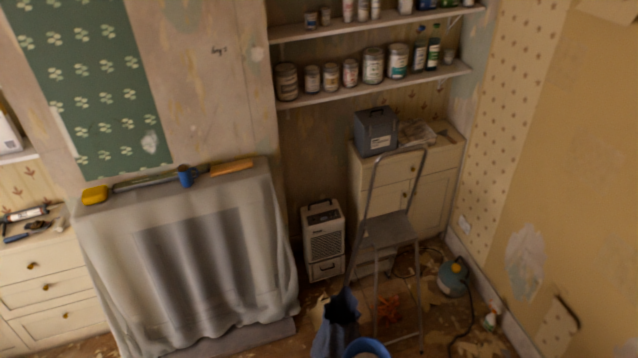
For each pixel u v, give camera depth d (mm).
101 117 1857
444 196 2975
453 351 2528
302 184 2889
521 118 2137
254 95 2032
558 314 2095
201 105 1975
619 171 1616
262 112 2100
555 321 2130
